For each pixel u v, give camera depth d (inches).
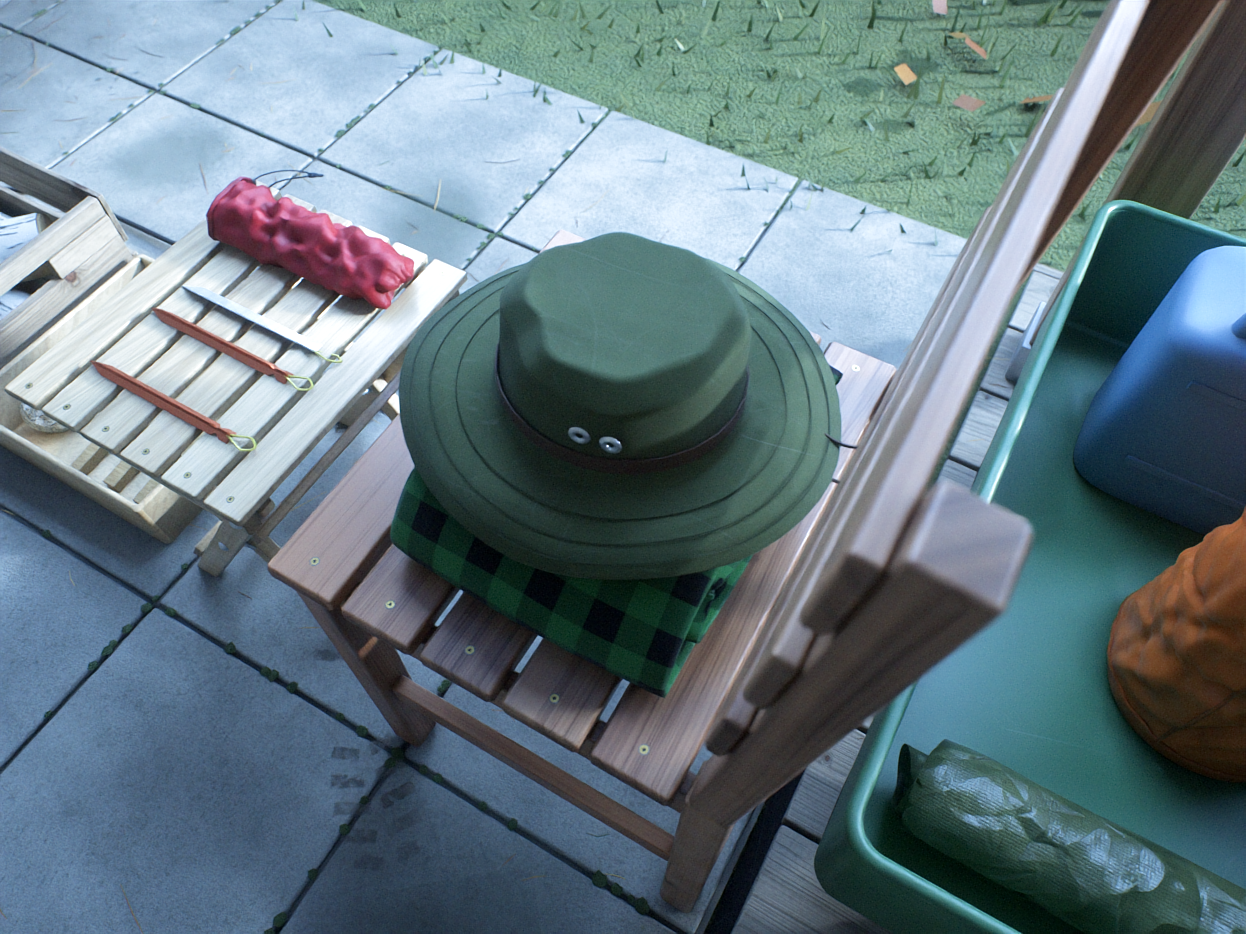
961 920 25.41
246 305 36.70
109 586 47.68
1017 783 31.53
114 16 75.49
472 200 63.70
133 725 43.74
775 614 19.51
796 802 41.98
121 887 39.87
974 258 19.51
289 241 36.97
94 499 49.56
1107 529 40.58
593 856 40.69
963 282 19.10
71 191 53.38
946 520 11.04
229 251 38.34
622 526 24.51
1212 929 28.89
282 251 36.71
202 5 76.41
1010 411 40.68
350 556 28.84
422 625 27.67
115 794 42.01
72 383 34.54
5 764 42.94
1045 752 35.26
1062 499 41.41
